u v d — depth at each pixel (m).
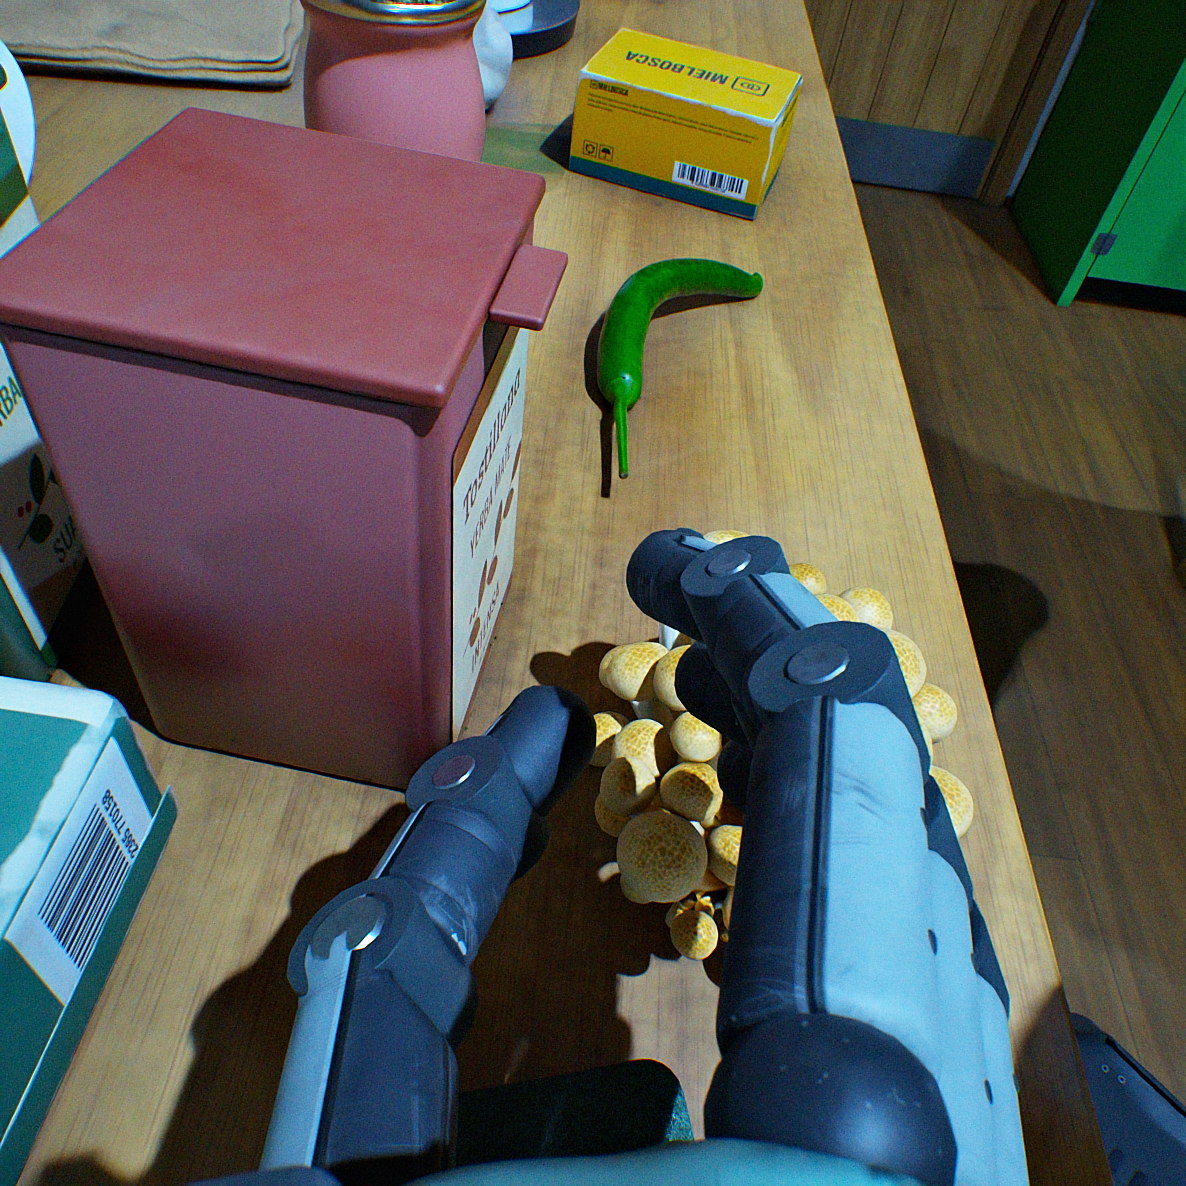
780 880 0.085
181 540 0.203
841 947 0.078
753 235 0.514
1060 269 2.379
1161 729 1.493
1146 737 1.479
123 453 0.187
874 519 0.369
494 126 0.568
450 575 0.207
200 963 0.230
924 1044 0.075
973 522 1.778
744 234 0.514
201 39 0.554
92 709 0.203
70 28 0.548
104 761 0.202
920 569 0.353
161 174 0.200
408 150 0.221
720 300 0.465
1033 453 1.947
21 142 0.376
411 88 0.396
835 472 0.386
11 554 0.248
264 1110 0.211
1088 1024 0.943
